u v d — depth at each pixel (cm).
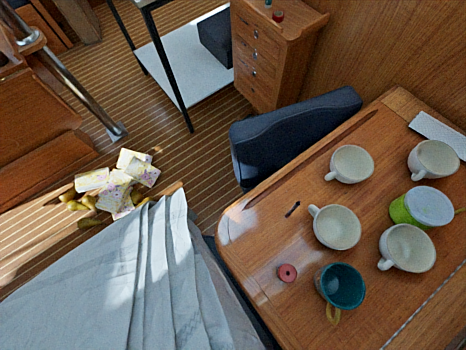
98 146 159.1
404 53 64.7
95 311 39.7
